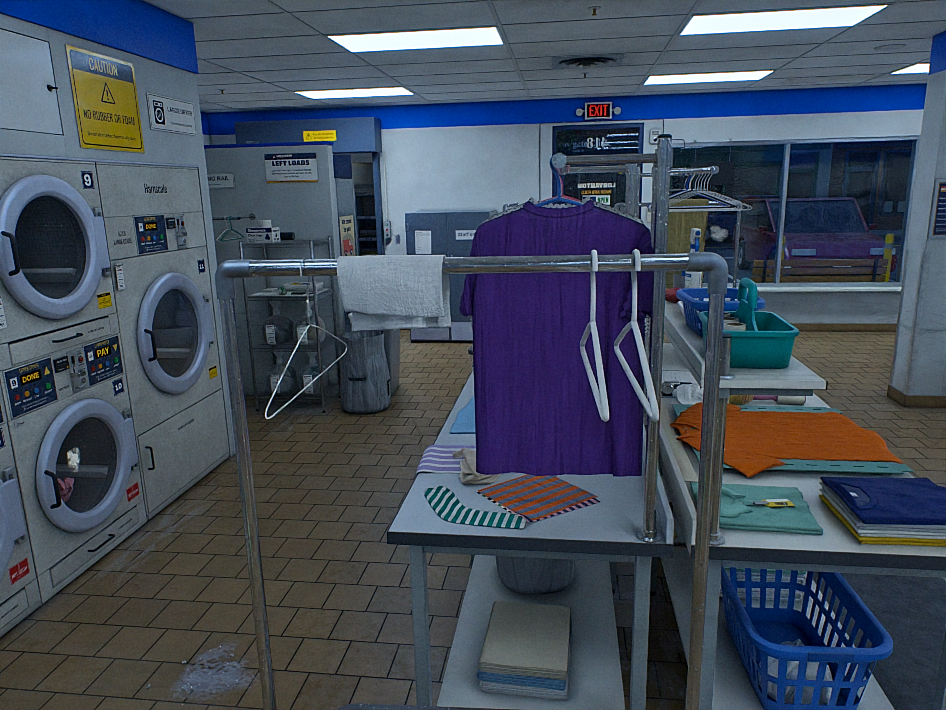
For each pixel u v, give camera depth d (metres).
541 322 1.755
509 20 4.428
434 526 1.888
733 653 2.328
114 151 3.587
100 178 3.482
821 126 7.996
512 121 8.435
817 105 7.950
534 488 2.105
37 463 3.073
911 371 5.530
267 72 6.097
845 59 6.127
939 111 5.125
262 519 3.913
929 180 5.257
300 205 5.889
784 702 2.082
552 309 1.747
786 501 1.935
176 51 4.124
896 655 2.656
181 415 4.226
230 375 1.071
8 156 2.921
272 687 1.208
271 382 5.873
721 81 7.193
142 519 3.852
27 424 3.025
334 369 6.198
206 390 4.523
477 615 2.568
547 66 6.118
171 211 4.106
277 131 8.539
